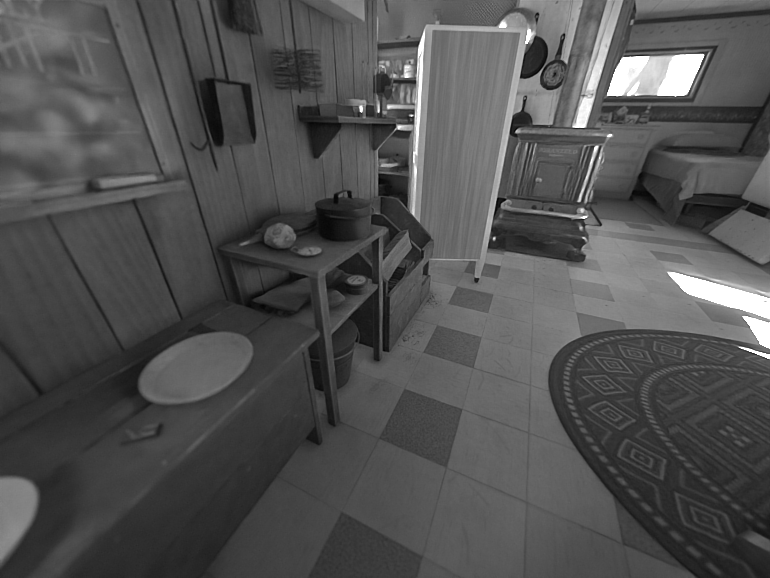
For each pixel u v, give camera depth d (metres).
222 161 0.787
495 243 2.419
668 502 0.819
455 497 0.822
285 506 0.793
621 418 1.053
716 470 0.899
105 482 0.425
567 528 0.764
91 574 0.402
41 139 0.484
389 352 1.334
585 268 2.176
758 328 1.561
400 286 1.277
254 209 0.916
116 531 0.421
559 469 0.895
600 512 0.798
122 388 0.572
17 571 0.340
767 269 2.234
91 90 0.526
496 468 0.894
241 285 0.881
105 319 0.629
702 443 0.976
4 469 0.437
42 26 0.461
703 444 0.973
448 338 1.430
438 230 1.734
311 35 0.979
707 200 2.966
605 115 4.001
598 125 3.996
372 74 1.363
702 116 3.972
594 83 2.472
